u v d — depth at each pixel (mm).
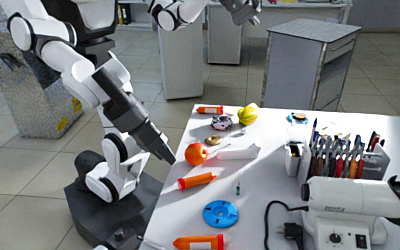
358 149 781
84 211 1568
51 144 2386
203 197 827
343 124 1157
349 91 3204
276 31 1907
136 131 743
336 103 2239
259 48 4525
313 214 705
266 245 690
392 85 3322
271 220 759
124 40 4899
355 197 656
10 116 2767
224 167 937
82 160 1647
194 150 901
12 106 2321
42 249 1583
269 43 1980
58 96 2408
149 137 745
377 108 2876
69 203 1617
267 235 714
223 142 1055
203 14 5323
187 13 1138
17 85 2221
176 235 722
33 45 783
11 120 2706
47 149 2329
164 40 2688
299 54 1866
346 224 677
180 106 2933
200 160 905
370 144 865
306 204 774
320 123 1164
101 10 1062
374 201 652
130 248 1359
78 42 1130
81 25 1039
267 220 759
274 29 1951
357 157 849
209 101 3025
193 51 2794
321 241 666
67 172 2096
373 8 5001
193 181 845
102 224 1495
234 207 783
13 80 2202
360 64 3895
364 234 665
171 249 690
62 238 1635
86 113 2814
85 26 1050
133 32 5330
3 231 1690
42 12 839
